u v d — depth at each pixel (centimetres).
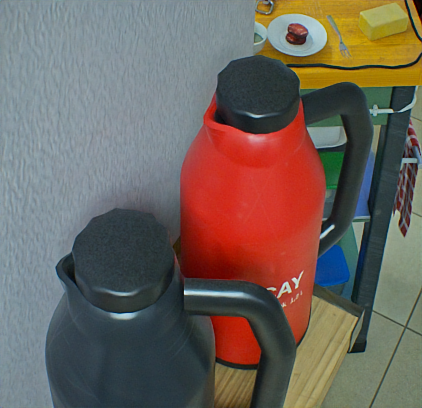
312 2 196.6
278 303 57.4
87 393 55.9
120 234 54.9
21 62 54.1
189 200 68.8
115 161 70.1
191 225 69.7
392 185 206.7
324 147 227.4
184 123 80.2
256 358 76.0
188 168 69.5
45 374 70.5
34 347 67.4
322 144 228.4
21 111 55.8
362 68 181.1
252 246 67.2
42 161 60.1
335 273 235.9
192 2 73.6
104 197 70.3
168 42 71.9
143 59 68.9
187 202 69.2
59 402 58.1
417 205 284.8
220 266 69.5
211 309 56.6
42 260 64.4
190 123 81.4
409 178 222.6
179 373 56.5
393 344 249.1
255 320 57.3
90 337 54.8
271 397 62.5
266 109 63.3
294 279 71.2
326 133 226.3
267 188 65.6
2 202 57.1
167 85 74.4
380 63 182.8
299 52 182.5
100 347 54.7
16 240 60.2
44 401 71.9
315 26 188.3
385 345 248.9
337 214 78.8
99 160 67.6
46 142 59.8
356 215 213.8
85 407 56.2
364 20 187.4
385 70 181.5
